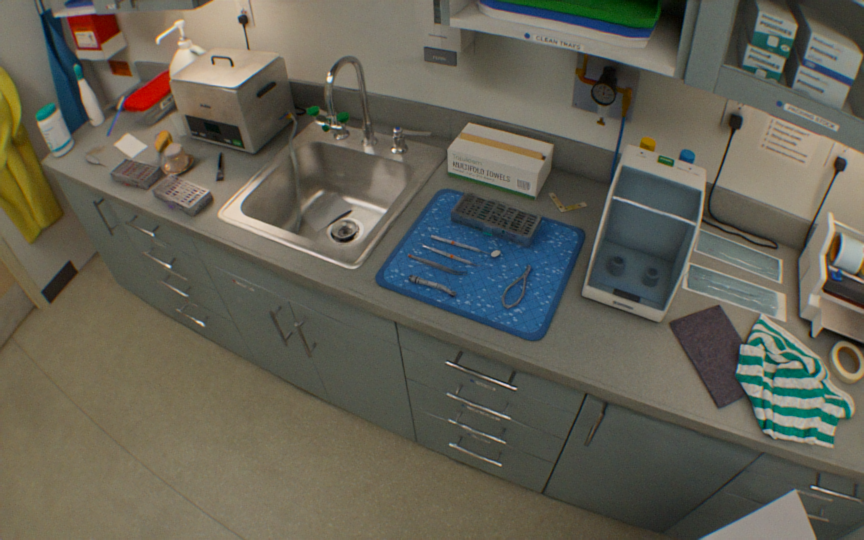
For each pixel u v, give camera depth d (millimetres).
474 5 975
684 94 1123
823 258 1021
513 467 1564
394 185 1561
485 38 1271
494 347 1077
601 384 1007
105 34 1794
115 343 2194
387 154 1511
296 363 1756
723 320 1082
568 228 1286
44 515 1593
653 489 1284
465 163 1379
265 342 1759
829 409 880
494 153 1353
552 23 872
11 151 1794
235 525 1660
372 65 1493
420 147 1527
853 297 974
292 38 1540
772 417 898
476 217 1272
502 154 1349
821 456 841
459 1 941
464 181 1421
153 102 1677
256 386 2051
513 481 1656
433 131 1554
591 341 1075
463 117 1467
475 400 1340
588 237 1270
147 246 1704
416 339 1249
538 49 1228
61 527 1571
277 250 1279
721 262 1202
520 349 1071
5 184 1862
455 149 1369
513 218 1266
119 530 1602
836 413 871
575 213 1327
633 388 996
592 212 1328
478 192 1389
